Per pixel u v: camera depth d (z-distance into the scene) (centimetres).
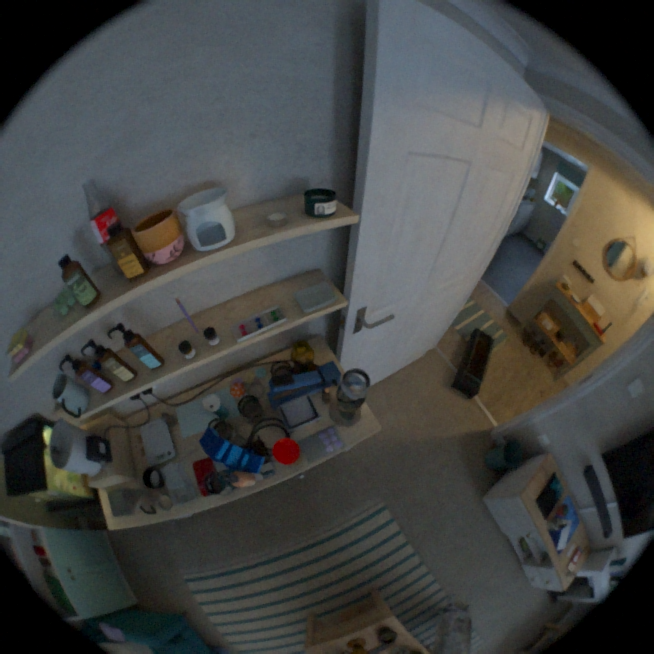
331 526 116.5
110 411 72.8
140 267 32.5
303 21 14.2
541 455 97.1
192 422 81.4
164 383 80.5
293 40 18.7
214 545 102.3
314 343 105.0
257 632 59.5
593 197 78.8
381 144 36.1
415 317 114.2
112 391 48.6
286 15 11.9
